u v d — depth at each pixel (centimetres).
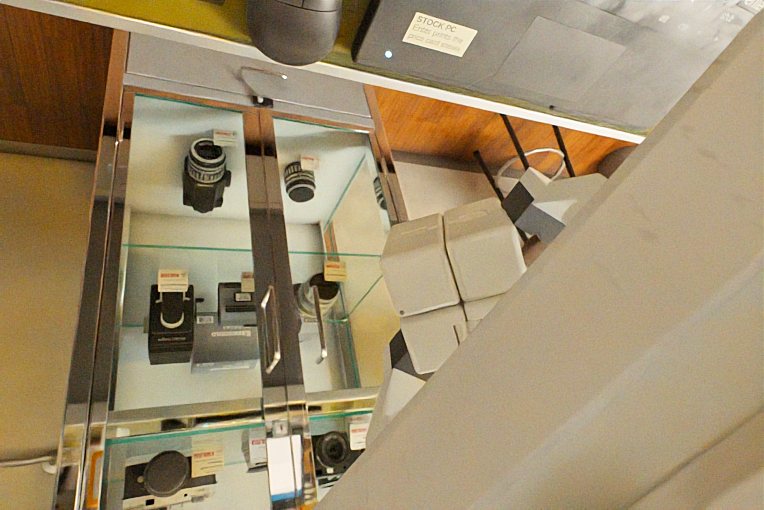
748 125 7.2
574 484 7.4
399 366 16.1
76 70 130.2
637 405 7.0
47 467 111.1
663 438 6.5
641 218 8.2
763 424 5.3
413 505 10.2
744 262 6.4
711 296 6.6
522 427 8.5
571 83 39.8
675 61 40.1
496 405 9.3
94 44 124.9
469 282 13.5
